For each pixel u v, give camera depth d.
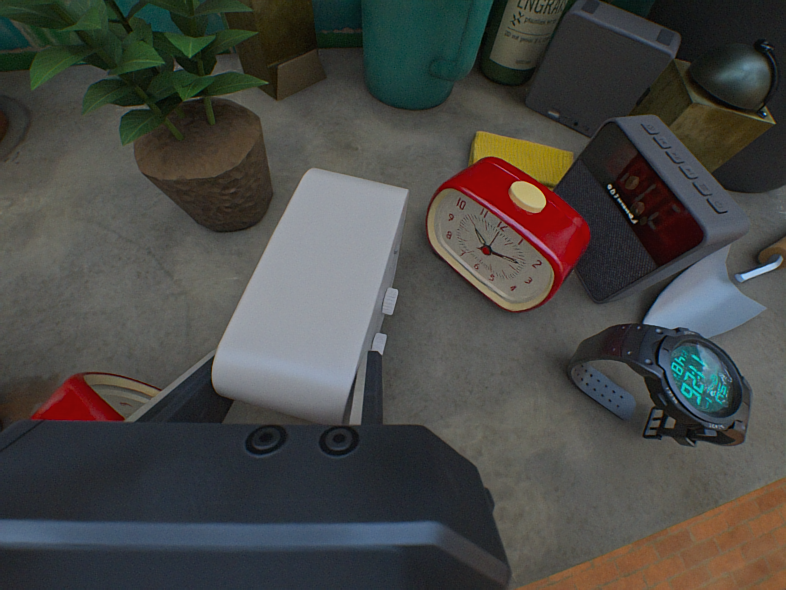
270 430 0.063
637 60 0.265
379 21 0.264
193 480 0.052
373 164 0.296
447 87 0.326
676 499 0.194
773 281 0.281
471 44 0.233
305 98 0.331
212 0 0.145
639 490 0.194
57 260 0.227
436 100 0.331
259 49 0.280
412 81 0.303
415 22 0.254
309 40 0.304
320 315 0.110
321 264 0.119
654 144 0.186
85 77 0.320
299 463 0.057
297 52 0.304
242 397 0.105
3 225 0.235
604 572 0.874
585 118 0.329
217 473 0.054
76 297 0.216
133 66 0.129
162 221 0.250
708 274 0.265
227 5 0.143
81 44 0.126
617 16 0.263
